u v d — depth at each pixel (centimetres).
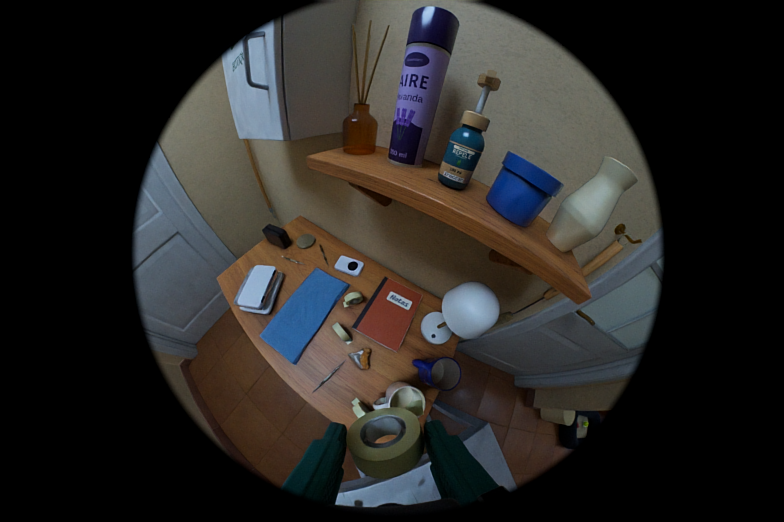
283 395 63.3
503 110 14.0
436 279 47.6
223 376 53.5
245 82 11.3
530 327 36.7
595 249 16.1
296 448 41.4
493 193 15.9
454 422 68.6
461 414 32.5
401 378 32.8
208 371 49.5
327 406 24.7
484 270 35.4
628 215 9.3
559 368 54.3
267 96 12.6
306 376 28.4
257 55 7.2
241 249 80.8
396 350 36.8
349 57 15.2
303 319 37.3
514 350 66.6
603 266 16.0
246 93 13.2
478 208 15.3
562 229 12.8
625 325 19.3
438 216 15.4
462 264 38.1
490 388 86.2
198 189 39.7
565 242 12.9
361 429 6.7
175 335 39.1
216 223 57.0
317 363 31.3
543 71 7.2
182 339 44.3
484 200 17.4
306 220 65.3
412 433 6.0
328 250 56.3
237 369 61.8
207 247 59.3
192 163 31.1
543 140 13.5
